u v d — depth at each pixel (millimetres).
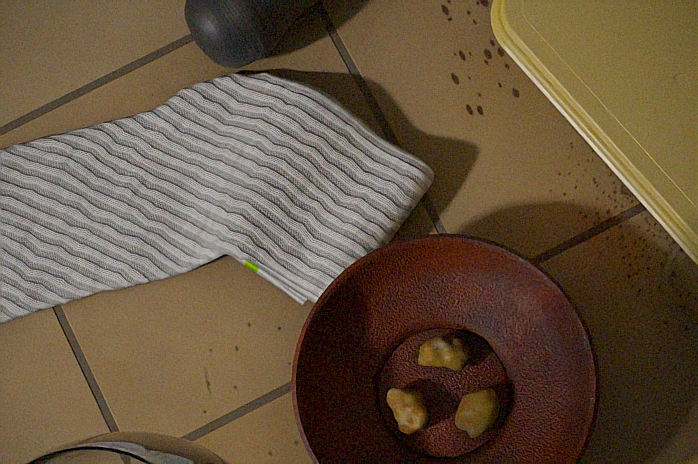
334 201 576
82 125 604
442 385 565
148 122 597
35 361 581
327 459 539
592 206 584
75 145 596
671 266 576
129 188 591
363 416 558
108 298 585
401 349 569
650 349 569
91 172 593
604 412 564
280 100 589
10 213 592
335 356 559
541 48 539
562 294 544
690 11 539
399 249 553
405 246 553
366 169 579
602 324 572
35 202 592
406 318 566
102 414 574
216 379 575
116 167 593
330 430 550
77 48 612
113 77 608
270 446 568
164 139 595
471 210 586
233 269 585
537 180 587
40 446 573
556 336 553
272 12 577
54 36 614
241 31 573
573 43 539
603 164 587
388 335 565
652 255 577
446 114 596
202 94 599
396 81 601
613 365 568
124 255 583
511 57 547
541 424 551
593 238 580
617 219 581
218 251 569
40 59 612
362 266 552
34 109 606
